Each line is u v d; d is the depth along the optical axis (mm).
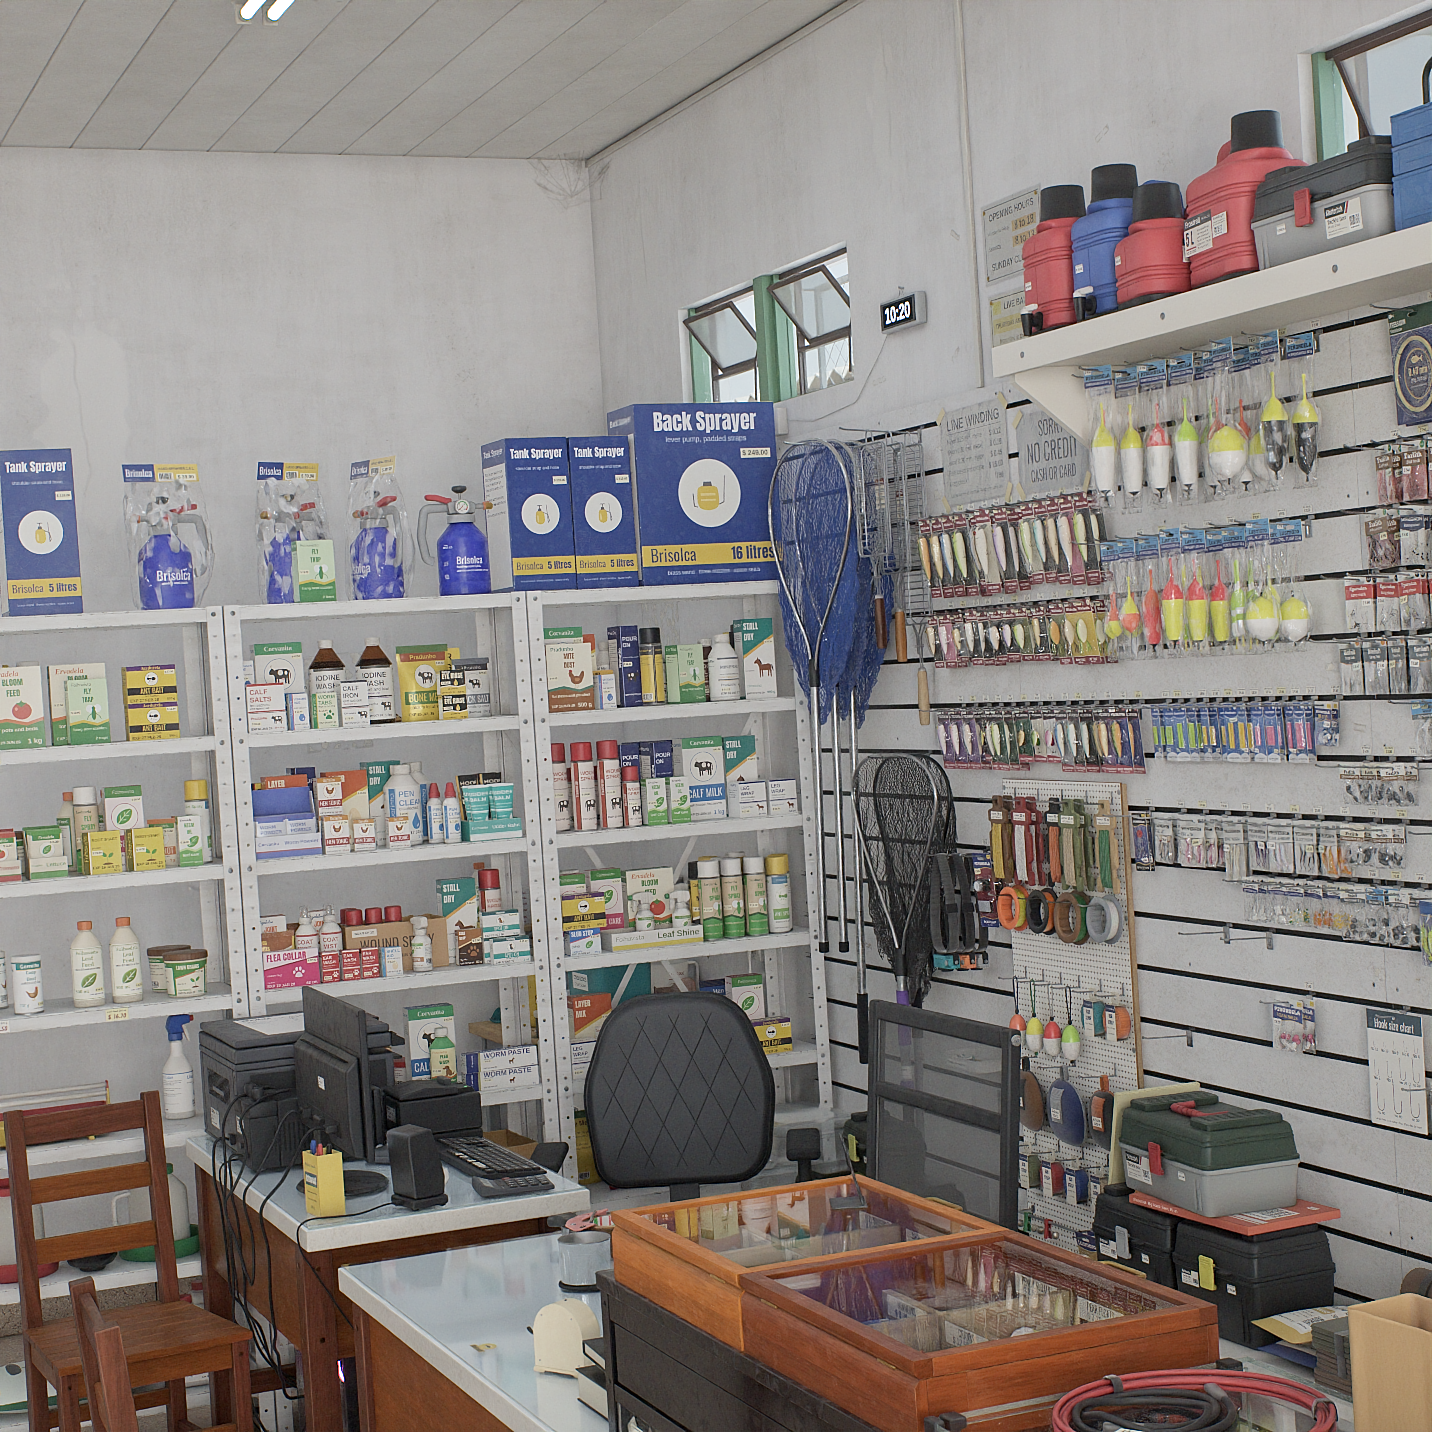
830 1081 6527
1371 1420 2235
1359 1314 2240
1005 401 5510
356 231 7547
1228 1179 4512
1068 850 5253
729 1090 5775
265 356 7437
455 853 6133
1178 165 4883
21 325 7160
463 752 7672
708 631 7195
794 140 6460
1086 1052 5347
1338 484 4458
